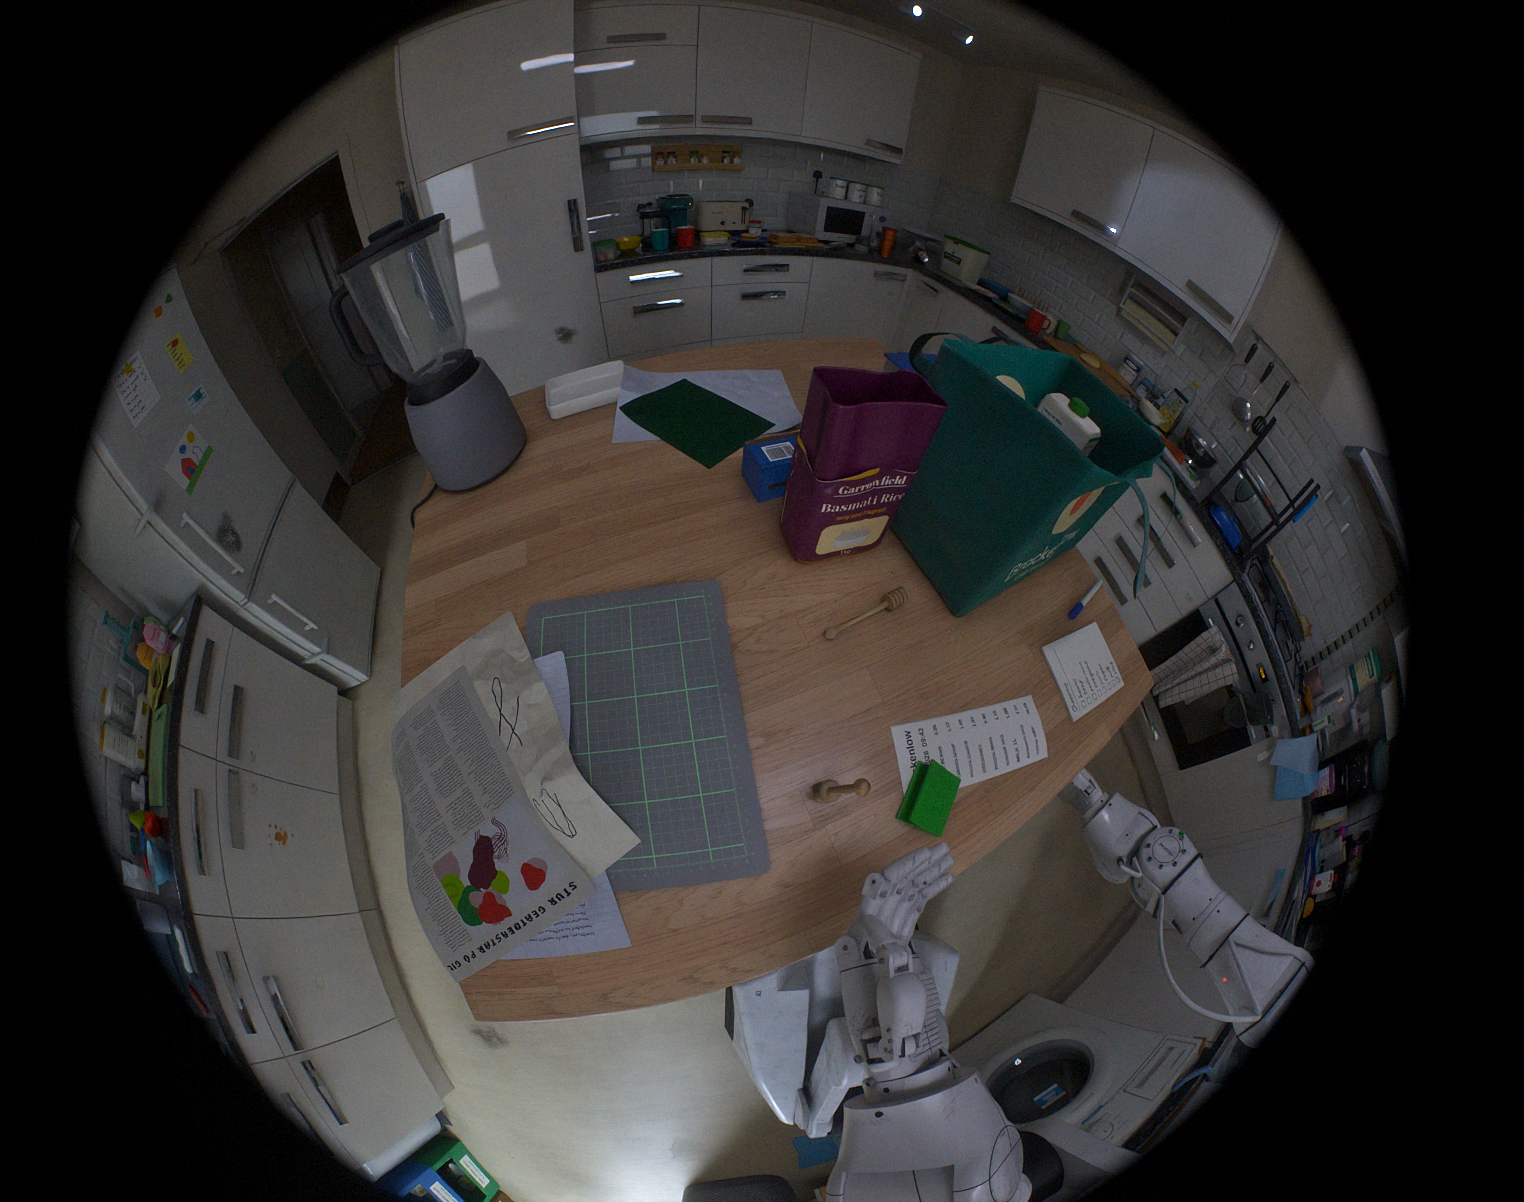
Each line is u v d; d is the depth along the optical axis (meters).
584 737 0.346
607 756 0.340
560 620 0.401
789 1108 0.429
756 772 0.343
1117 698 0.380
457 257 0.824
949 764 0.347
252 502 0.599
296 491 0.841
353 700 1.172
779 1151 0.486
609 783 0.328
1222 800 0.633
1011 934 0.896
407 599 0.407
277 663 0.734
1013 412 0.257
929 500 0.388
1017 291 1.378
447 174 0.510
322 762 0.836
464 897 0.261
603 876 0.286
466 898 0.261
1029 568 0.424
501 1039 0.660
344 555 1.151
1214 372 0.586
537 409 0.588
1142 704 1.072
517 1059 0.627
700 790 0.331
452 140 0.395
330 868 0.660
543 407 0.591
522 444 0.518
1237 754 0.595
